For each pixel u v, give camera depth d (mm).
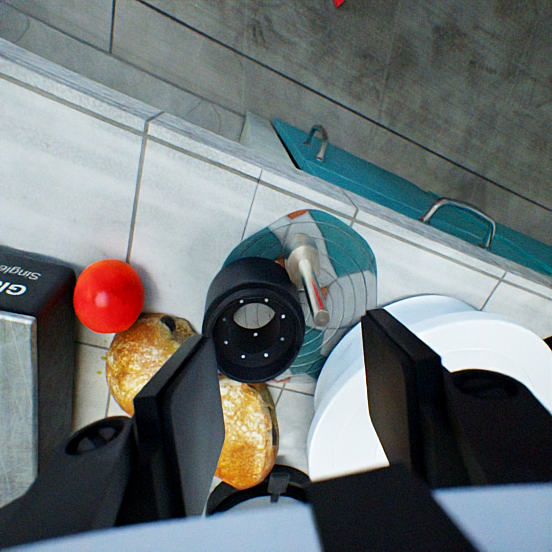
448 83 1022
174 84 916
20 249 279
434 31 956
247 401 318
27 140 245
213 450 88
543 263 685
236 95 966
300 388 390
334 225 300
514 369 302
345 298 337
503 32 981
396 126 1059
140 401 62
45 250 282
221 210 285
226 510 425
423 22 943
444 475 54
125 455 52
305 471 463
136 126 249
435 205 467
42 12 839
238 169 271
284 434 423
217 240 296
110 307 254
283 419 410
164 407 63
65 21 851
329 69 965
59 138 246
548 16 979
